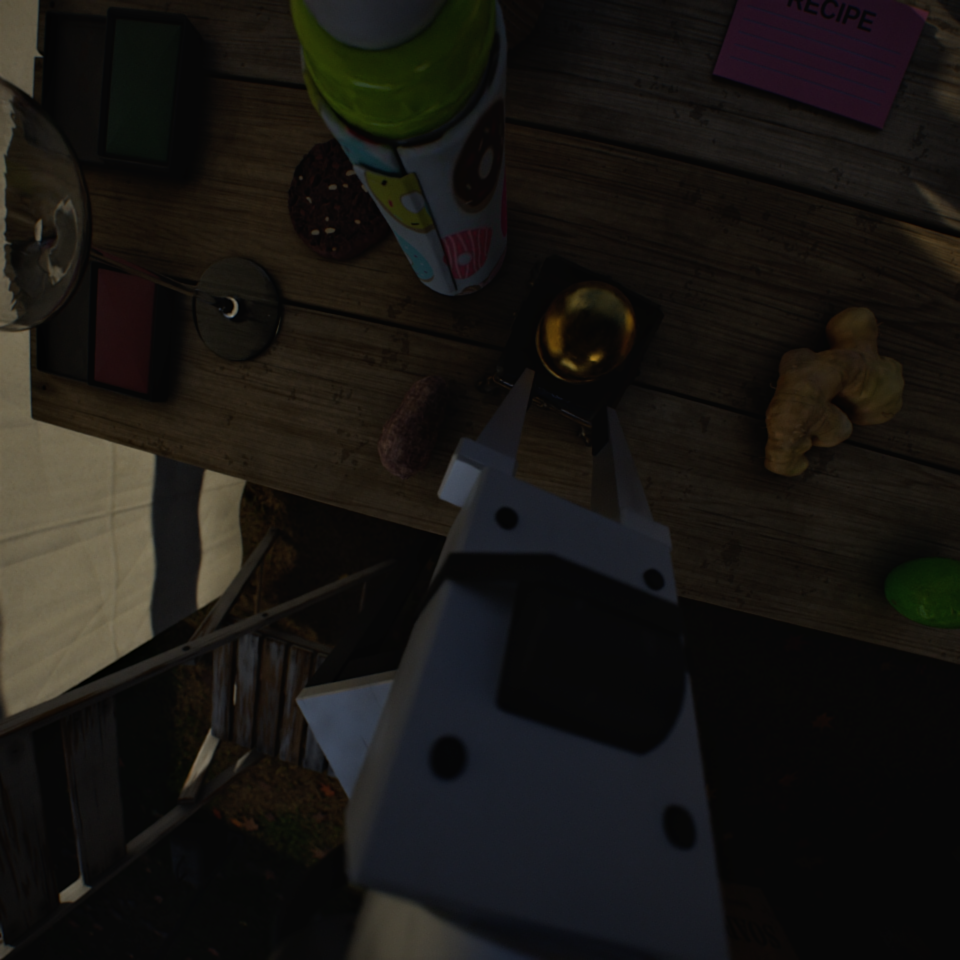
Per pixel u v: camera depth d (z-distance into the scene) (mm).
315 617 1180
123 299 260
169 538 842
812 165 213
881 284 222
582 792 56
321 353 268
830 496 252
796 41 198
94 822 494
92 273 258
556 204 233
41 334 282
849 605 266
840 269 223
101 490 656
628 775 60
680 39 206
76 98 244
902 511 248
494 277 247
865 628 269
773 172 216
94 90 242
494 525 86
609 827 54
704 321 239
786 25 197
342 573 1150
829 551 260
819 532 258
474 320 254
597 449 163
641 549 99
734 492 258
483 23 90
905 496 246
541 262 233
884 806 1138
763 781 1162
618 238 234
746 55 202
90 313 264
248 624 660
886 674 1043
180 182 253
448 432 271
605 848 52
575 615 61
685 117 215
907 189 209
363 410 274
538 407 244
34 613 576
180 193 255
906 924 1131
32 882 437
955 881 1054
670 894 50
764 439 249
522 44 215
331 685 311
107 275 258
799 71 201
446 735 55
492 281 247
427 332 265
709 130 215
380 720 81
